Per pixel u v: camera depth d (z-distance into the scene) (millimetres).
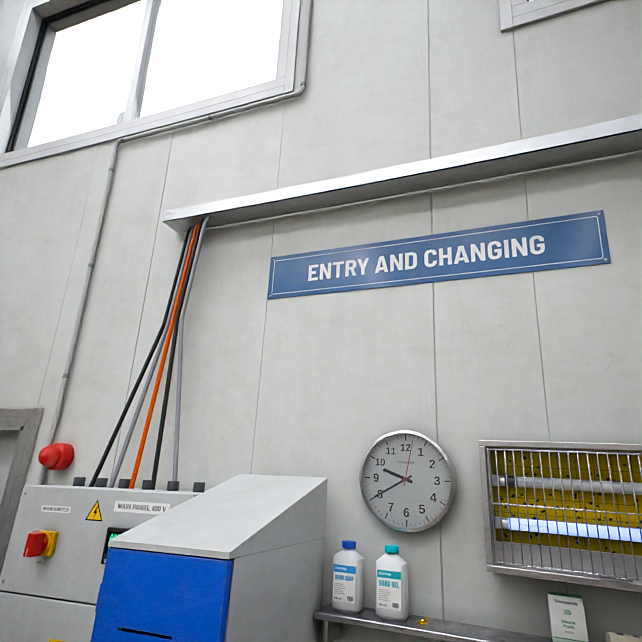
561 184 1501
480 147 1646
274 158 1984
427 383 1460
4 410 2085
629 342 1298
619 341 1307
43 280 2282
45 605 1446
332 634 1277
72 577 1442
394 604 1220
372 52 1963
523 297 1435
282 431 1589
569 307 1380
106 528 1451
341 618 1228
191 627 921
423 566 1312
